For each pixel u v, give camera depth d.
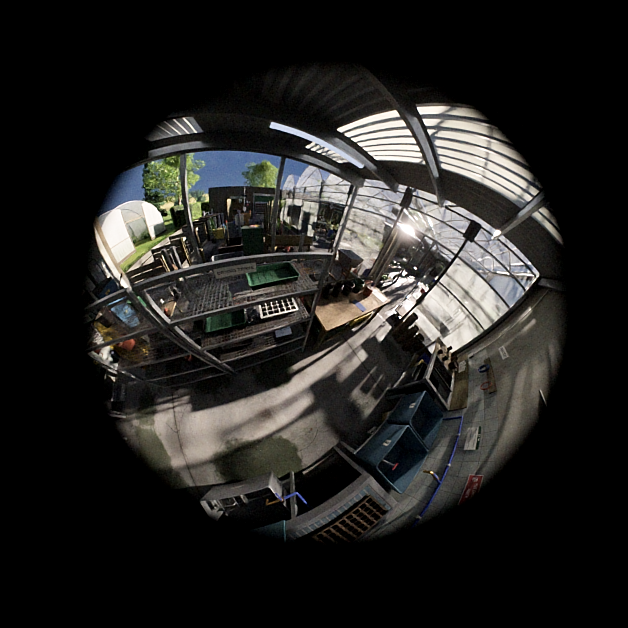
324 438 0.918
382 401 1.409
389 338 2.465
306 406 1.202
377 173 1.239
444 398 0.898
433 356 1.277
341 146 0.762
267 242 2.529
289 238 2.779
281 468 0.508
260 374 1.335
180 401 0.550
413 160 0.650
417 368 1.457
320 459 0.690
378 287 4.152
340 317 1.426
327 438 0.923
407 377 1.478
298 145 1.017
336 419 1.138
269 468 0.469
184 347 0.447
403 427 0.618
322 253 0.644
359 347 2.114
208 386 0.910
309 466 0.597
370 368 1.833
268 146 0.844
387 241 2.344
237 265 0.412
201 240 3.453
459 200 0.751
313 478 0.432
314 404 1.245
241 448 0.549
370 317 2.490
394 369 1.895
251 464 0.438
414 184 1.221
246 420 0.836
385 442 0.563
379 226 15.207
